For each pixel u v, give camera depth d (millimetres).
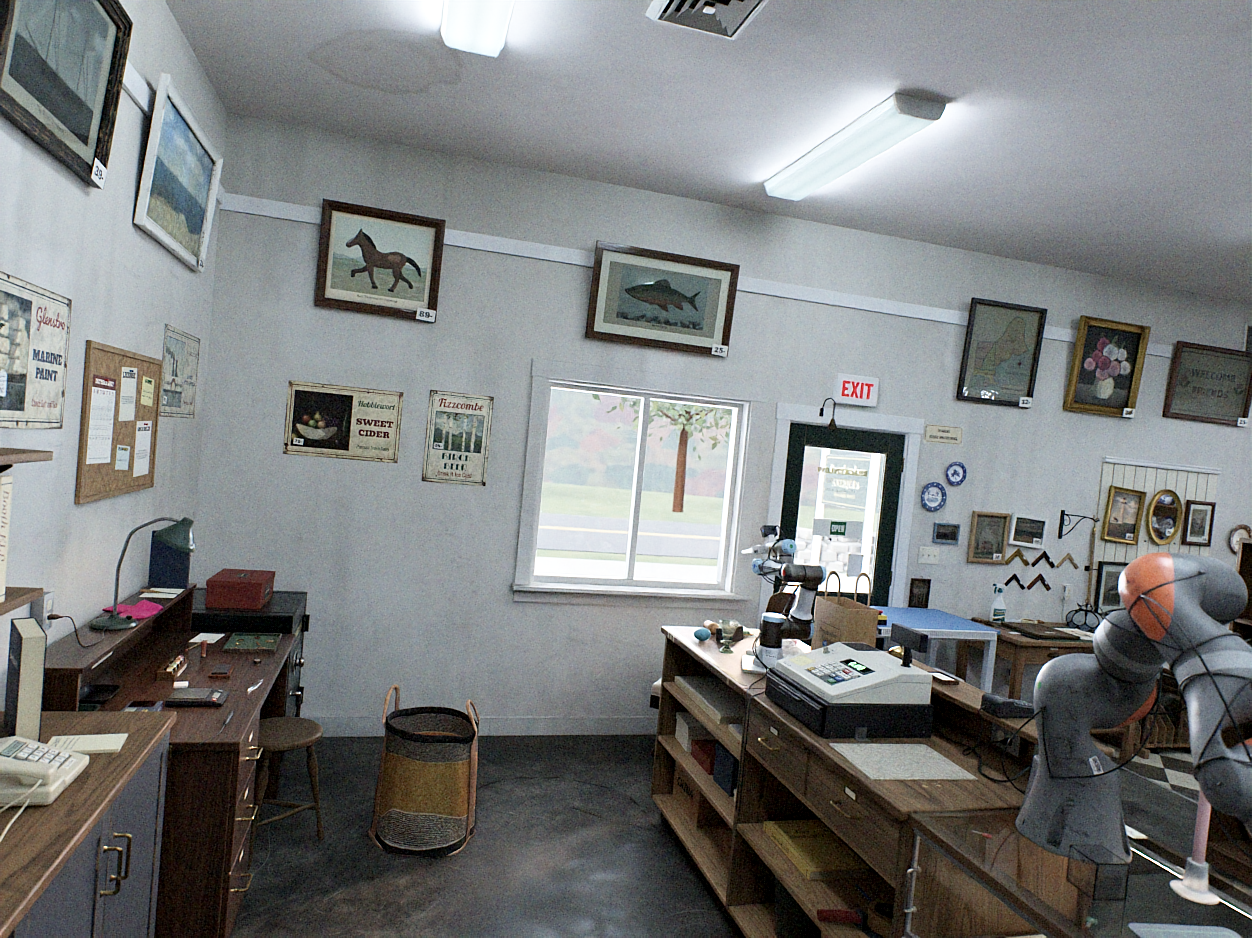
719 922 2988
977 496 5462
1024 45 2791
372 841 3336
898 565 5304
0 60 1835
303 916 2790
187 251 3506
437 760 3251
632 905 3046
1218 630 1433
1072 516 5686
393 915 2844
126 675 2873
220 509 4203
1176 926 1541
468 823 3381
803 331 5045
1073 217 4497
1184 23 2575
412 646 4506
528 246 4539
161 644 3285
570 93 3512
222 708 2641
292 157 4202
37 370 2246
